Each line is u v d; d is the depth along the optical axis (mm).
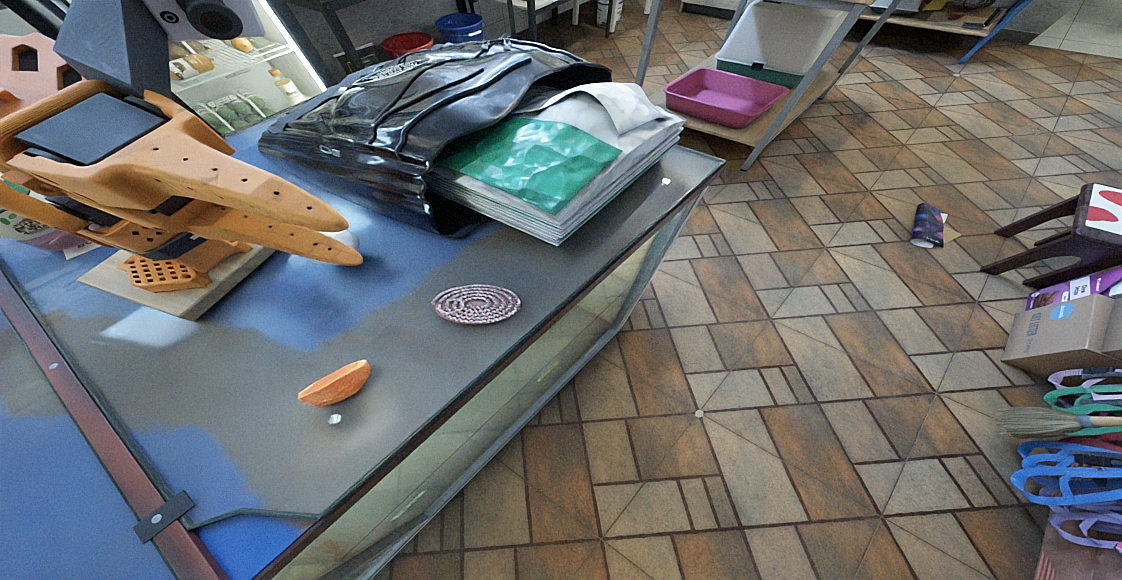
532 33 2077
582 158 314
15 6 1132
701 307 1289
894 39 2352
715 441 1036
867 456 995
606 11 2583
